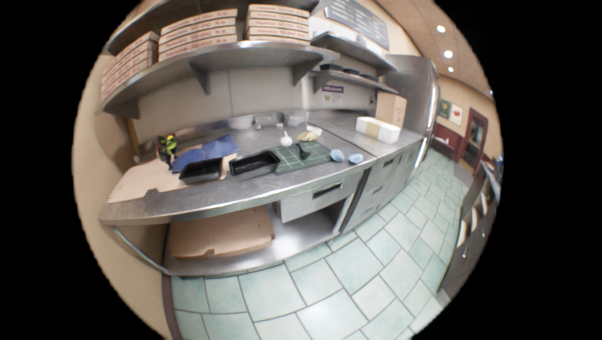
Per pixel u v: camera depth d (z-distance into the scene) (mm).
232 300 538
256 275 764
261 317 443
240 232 817
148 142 643
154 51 233
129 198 261
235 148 630
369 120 793
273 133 826
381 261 735
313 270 801
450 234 533
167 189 351
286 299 592
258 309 503
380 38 935
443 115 2139
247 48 401
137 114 517
